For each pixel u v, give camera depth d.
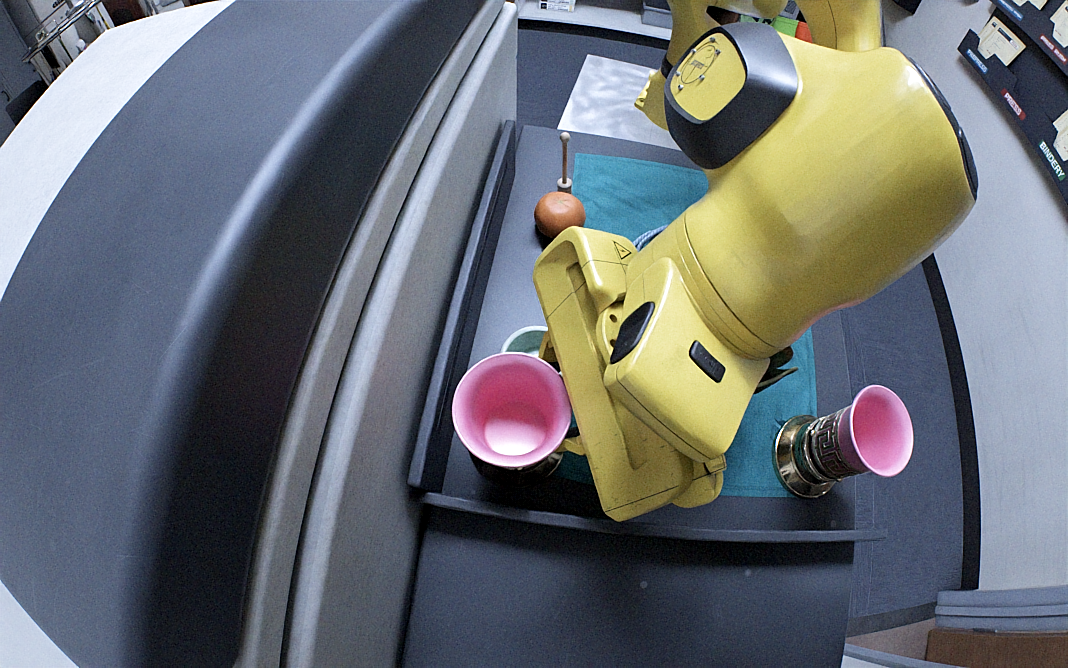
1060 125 0.639
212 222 0.129
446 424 0.397
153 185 0.139
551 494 0.419
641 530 0.351
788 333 0.175
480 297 0.479
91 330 0.109
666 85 0.209
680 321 0.179
